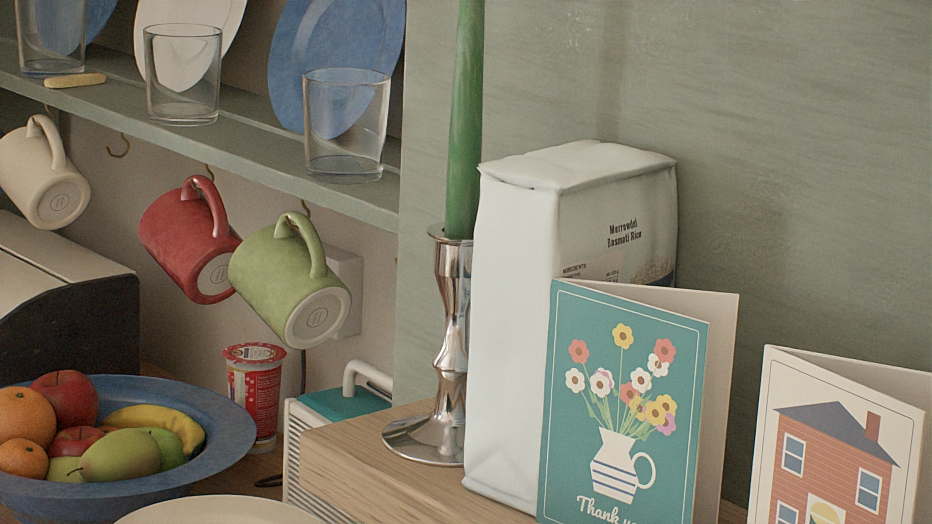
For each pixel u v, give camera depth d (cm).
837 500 88.5
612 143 109.1
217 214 176.5
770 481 92.3
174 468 176.3
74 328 200.5
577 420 101.4
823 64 99.1
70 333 200.3
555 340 101.4
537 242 100.7
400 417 118.8
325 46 181.4
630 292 100.3
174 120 184.3
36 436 180.7
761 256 104.6
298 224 165.9
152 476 174.0
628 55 110.2
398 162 171.4
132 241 228.7
